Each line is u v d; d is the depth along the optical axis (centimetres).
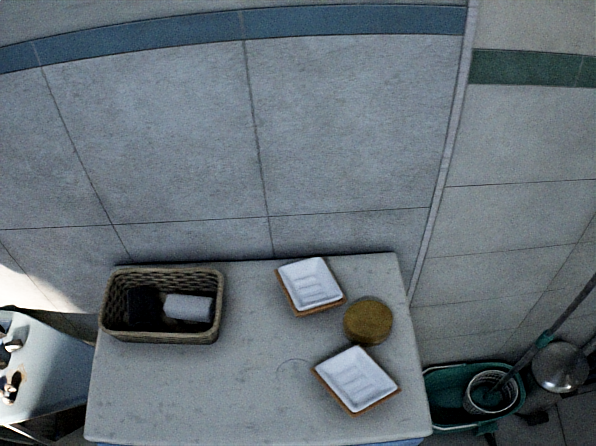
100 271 103.8
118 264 101.7
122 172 80.4
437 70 67.5
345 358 77.9
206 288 92.8
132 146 76.1
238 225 92.9
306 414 73.8
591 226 101.6
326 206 89.8
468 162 83.6
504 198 91.8
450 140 78.5
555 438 151.5
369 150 79.5
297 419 73.1
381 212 92.0
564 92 71.4
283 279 89.7
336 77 68.1
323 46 64.0
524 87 70.8
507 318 136.0
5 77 62.9
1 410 92.0
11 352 105.3
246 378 79.4
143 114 71.2
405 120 74.8
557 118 75.9
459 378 166.0
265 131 75.4
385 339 83.3
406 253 103.1
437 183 86.6
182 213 89.5
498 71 68.4
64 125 71.5
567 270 116.6
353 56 65.4
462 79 68.9
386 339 84.3
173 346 84.5
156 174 81.3
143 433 70.8
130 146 76.0
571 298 130.5
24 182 80.7
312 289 90.7
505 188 89.5
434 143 78.8
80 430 106.4
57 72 63.6
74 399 96.7
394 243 99.9
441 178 85.6
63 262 100.7
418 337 140.4
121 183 82.5
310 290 90.6
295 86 69.1
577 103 73.2
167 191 84.7
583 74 68.4
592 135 79.1
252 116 73.0
